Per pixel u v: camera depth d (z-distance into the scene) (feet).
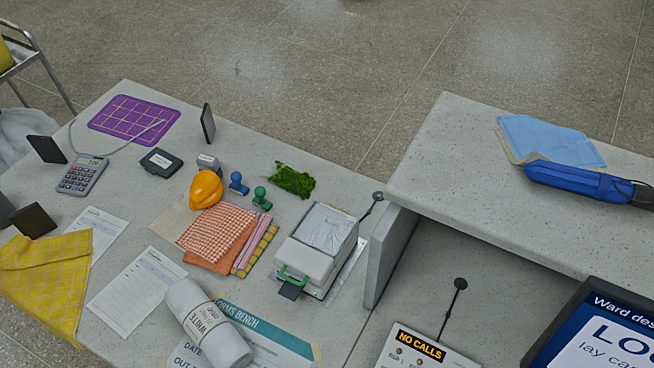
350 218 3.861
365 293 3.547
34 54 5.807
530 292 3.813
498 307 3.736
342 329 3.639
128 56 9.845
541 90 9.017
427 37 10.142
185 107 5.252
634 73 9.302
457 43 9.994
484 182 3.028
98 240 4.166
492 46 9.913
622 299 2.268
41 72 9.544
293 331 3.633
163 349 3.558
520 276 3.903
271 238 4.139
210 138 4.852
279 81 9.277
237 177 4.298
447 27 10.368
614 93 8.938
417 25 10.430
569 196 2.950
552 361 2.835
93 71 9.544
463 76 9.307
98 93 9.115
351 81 9.251
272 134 8.362
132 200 4.446
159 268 3.984
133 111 5.208
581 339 2.584
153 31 10.405
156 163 4.661
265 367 3.464
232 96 9.014
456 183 3.026
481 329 3.626
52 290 3.869
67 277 3.937
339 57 9.738
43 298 3.825
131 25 10.563
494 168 3.101
